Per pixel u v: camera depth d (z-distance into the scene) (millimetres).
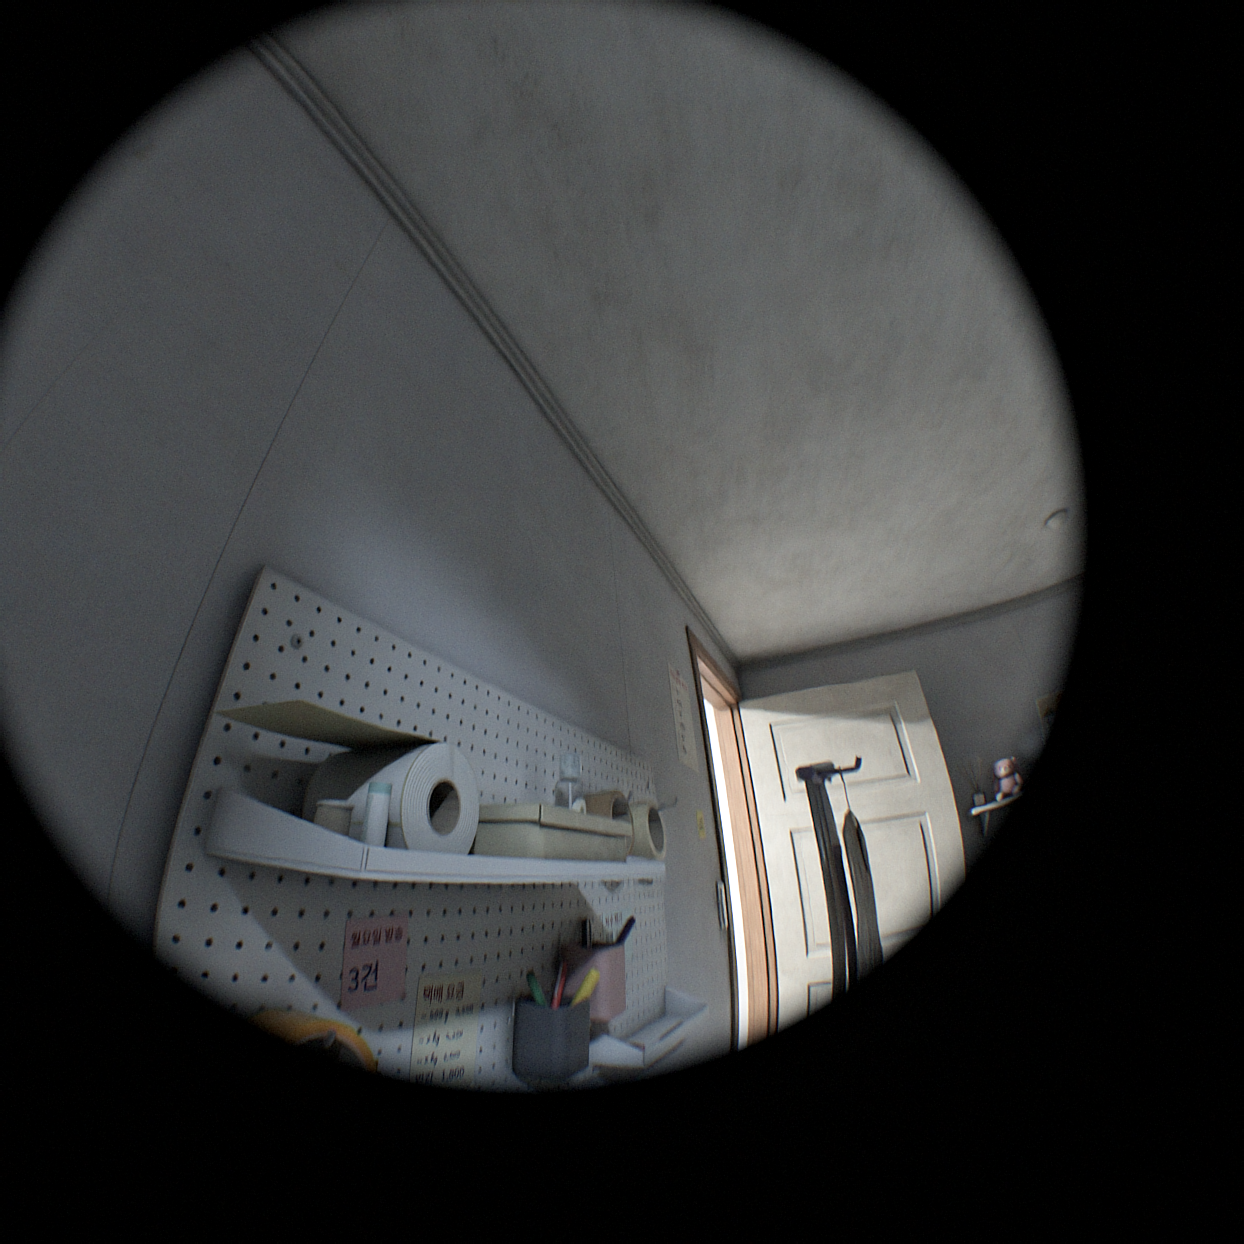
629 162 792
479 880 296
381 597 556
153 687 328
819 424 1254
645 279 968
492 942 500
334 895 372
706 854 1300
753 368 1127
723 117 721
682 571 1872
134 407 372
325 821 293
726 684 2223
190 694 350
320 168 693
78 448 326
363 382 643
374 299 721
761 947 1799
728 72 662
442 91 710
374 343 690
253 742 361
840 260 901
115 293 376
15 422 287
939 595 1989
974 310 944
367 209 778
